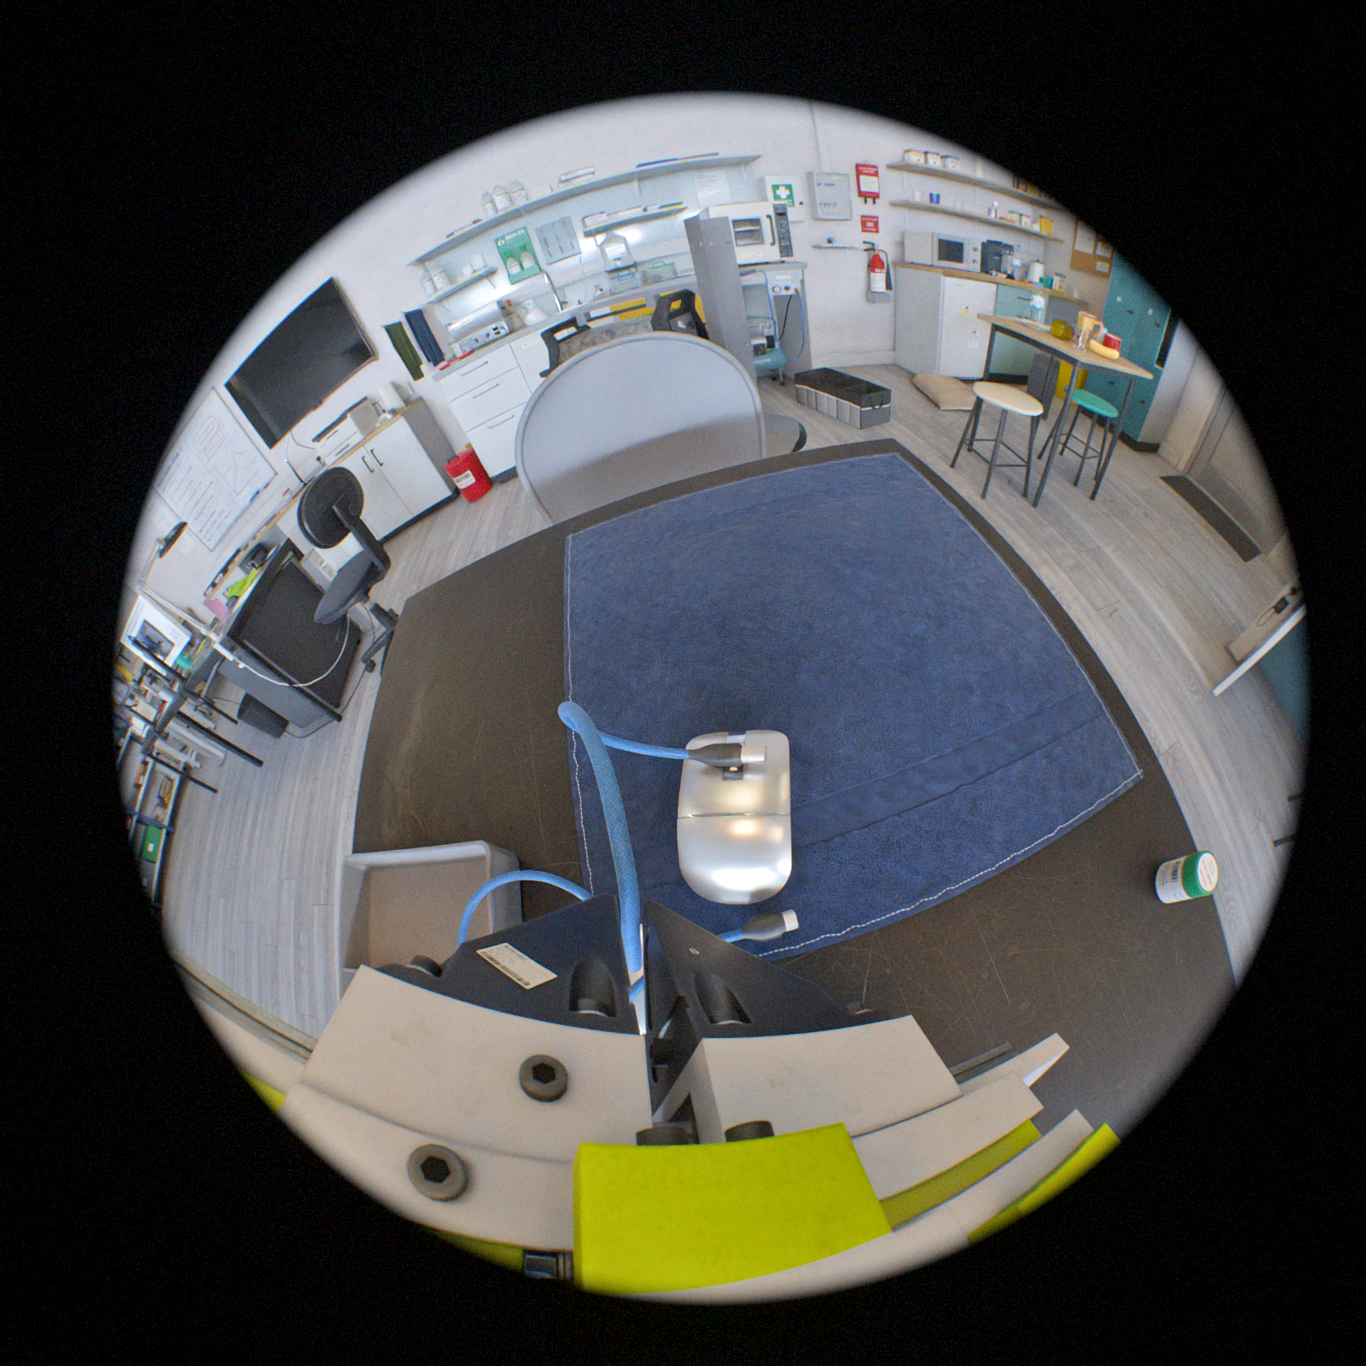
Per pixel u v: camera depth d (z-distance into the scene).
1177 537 1.117
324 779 1.310
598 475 0.713
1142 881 0.147
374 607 1.378
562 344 1.216
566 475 0.687
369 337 1.376
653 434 0.693
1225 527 1.074
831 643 0.274
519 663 0.327
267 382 1.133
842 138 0.880
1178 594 0.974
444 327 1.576
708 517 0.371
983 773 0.209
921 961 0.170
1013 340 1.765
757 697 0.264
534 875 0.197
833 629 0.279
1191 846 0.141
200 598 1.984
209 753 1.557
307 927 0.951
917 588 0.285
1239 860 0.486
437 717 0.317
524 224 1.187
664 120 0.767
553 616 0.347
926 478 0.358
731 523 0.360
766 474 0.396
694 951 0.082
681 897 0.211
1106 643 0.967
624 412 0.651
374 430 1.749
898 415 1.879
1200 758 0.686
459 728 0.305
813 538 0.330
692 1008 0.057
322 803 1.243
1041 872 0.174
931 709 0.236
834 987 0.174
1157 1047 0.088
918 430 1.761
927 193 1.160
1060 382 1.920
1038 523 1.284
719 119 0.789
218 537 1.727
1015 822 0.190
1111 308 1.028
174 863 1.315
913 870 0.193
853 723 0.243
